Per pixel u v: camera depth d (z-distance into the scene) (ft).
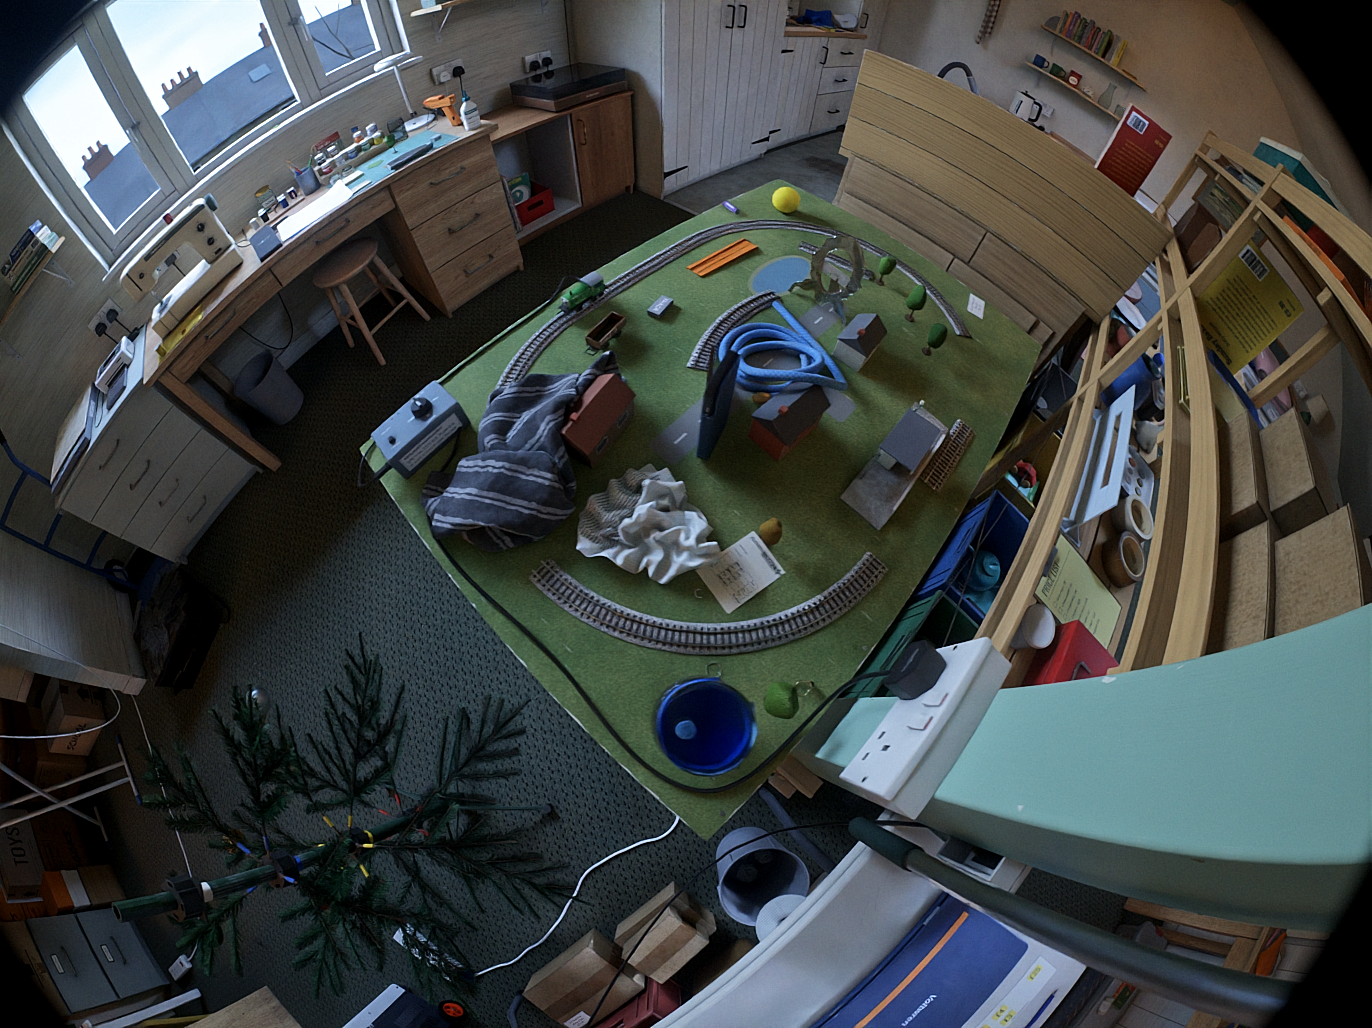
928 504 2.071
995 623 1.910
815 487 2.096
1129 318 2.983
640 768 1.651
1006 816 0.579
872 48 6.668
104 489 2.635
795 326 2.436
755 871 3.237
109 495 2.729
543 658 1.807
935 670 1.035
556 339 2.430
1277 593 0.504
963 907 1.246
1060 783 0.514
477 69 4.179
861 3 5.194
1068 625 1.695
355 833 1.936
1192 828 0.221
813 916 1.349
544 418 1.922
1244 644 0.549
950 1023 0.990
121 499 2.912
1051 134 5.426
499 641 4.116
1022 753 0.667
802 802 3.583
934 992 1.084
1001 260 3.009
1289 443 0.585
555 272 5.993
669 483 1.969
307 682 3.864
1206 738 0.283
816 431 2.211
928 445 1.965
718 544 1.992
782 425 1.946
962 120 2.383
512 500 1.892
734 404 2.262
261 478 4.780
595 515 2.017
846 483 2.106
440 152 3.600
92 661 2.713
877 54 2.353
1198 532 0.783
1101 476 1.959
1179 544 0.952
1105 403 2.467
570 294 2.363
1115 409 2.161
